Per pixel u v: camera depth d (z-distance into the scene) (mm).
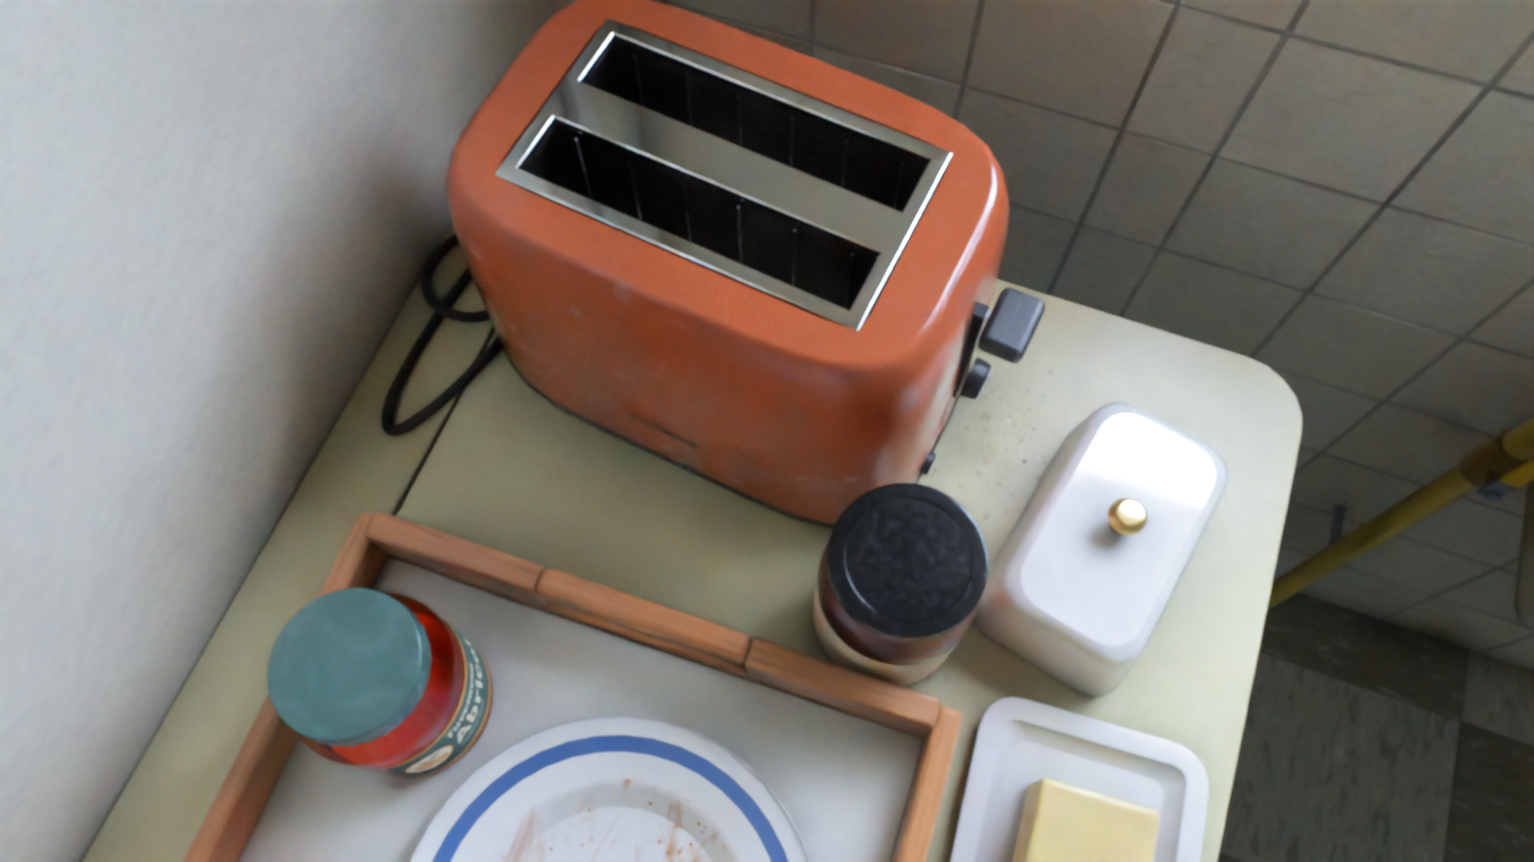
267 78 500
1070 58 731
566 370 577
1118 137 782
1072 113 776
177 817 563
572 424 649
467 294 685
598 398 590
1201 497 569
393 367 665
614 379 553
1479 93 643
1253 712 1306
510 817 519
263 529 617
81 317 442
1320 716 1303
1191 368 660
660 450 617
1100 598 548
